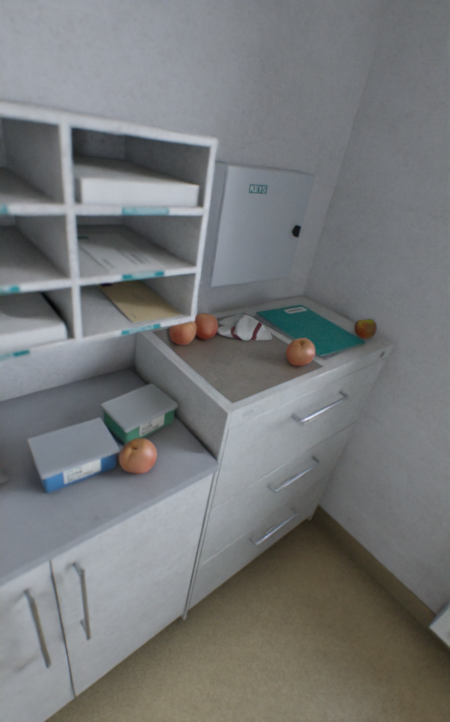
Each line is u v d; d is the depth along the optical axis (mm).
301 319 1296
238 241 1061
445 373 1196
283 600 1490
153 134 531
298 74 1003
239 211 1007
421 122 1080
